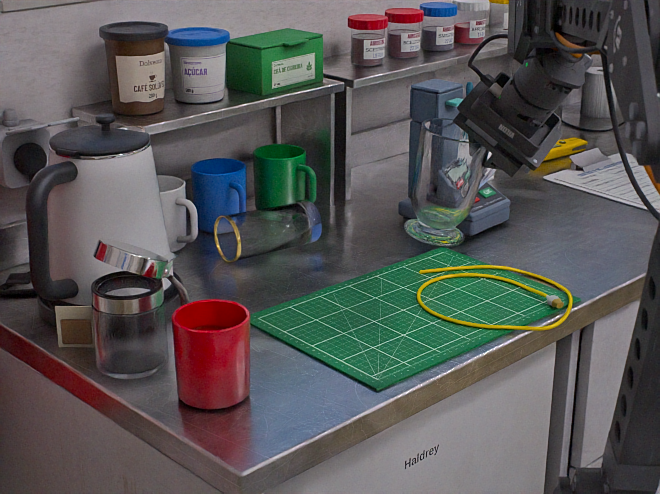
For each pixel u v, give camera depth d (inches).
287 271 60.01
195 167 65.64
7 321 54.13
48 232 53.28
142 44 57.75
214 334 44.79
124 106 59.08
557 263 61.15
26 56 58.36
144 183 52.40
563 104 92.81
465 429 54.41
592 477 33.32
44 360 51.31
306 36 65.17
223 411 46.17
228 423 45.27
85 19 60.20
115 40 57.45
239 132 69.90
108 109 60.50
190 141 67.39
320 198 70.30
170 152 66.56
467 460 55.27
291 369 49.61
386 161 78.52
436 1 79.43
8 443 56.77
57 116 60.59
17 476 57.00
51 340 52.23
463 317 54.41
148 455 46.59
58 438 52.41
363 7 74.54
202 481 43.99
